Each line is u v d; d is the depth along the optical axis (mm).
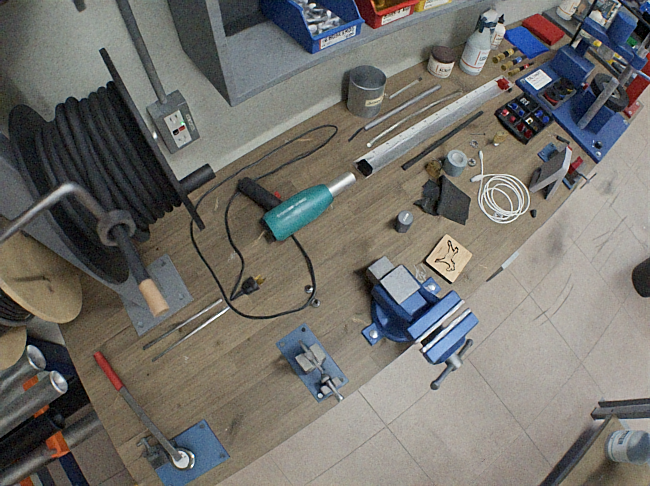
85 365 766
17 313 405
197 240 899
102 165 387
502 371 1624
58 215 353
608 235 1920
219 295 846
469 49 1067
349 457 1479
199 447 703
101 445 1443
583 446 1447
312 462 1468
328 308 839
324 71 940
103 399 737
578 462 1252
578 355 1641
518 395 1575
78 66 505
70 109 374
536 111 1094
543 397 1564
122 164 396
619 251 1878
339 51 596
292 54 582
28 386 802
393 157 986
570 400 1550
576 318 1721
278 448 1490
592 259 1856
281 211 850
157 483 669
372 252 893
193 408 743
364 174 965
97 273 400
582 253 1870
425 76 1135
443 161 1001
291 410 750
